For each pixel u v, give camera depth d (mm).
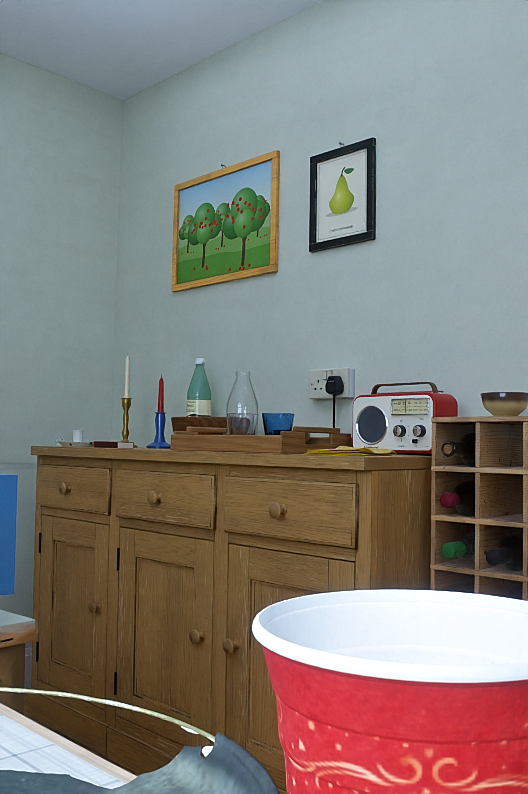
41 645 2428
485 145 1949
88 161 2984
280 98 2479
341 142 2287
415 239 2083
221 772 245
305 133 2392
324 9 2366
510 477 1694
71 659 2320
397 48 2161
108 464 2222
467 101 1992
